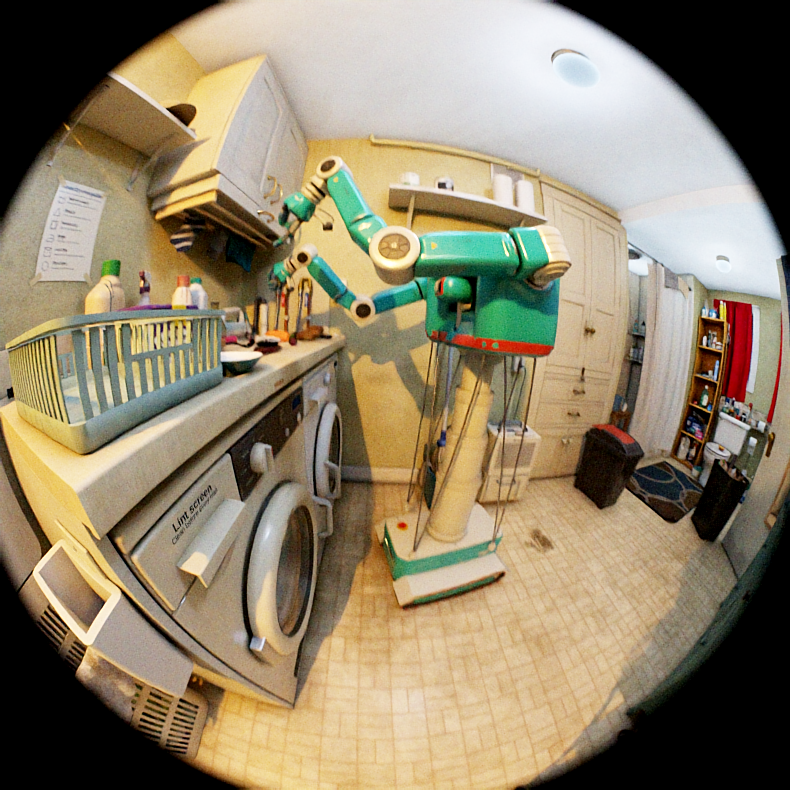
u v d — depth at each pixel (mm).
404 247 402
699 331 1345
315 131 942
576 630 518
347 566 953
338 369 1422
